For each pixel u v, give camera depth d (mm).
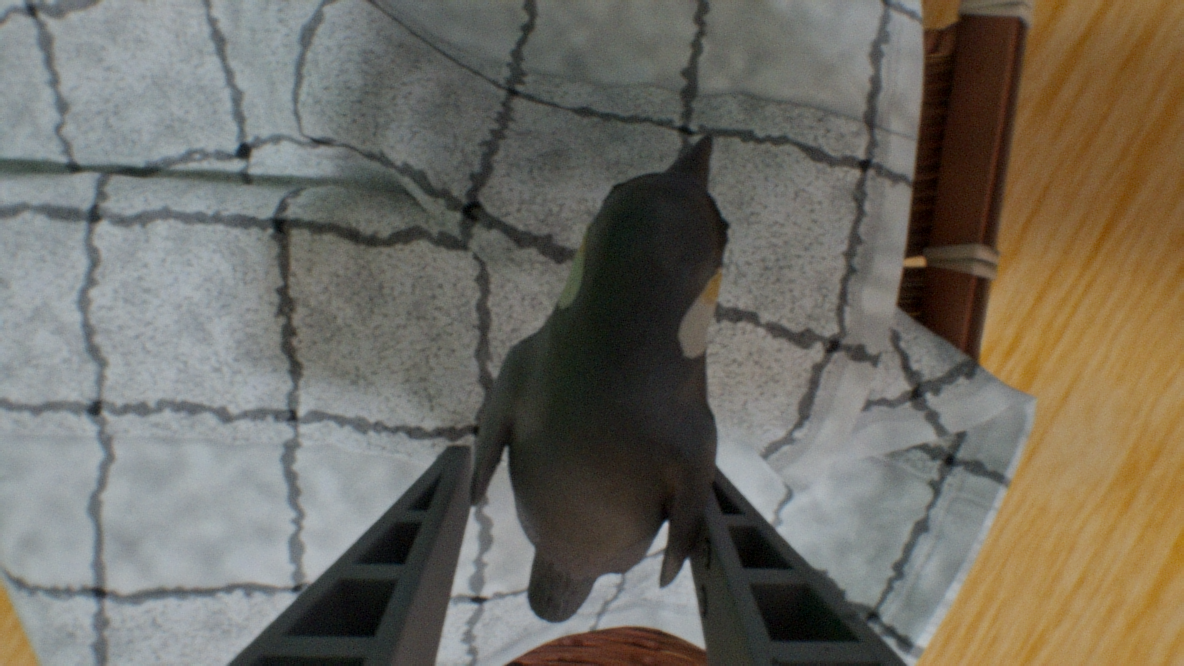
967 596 290
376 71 177
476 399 196
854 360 199
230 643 206
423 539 103
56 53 209
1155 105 286
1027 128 285
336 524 198
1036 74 284
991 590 291
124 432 196
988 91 226
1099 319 288
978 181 222
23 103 211
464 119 180
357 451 196
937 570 197
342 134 173
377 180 204
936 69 240
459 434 195
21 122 212
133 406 195
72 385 194
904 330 206
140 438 196
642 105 208
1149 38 285
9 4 208
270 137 209
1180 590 292
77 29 208
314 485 197
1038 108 285
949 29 239
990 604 291
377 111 173
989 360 288
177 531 197
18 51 210
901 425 209
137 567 197
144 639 198
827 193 200
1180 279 288
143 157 209
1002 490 193
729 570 97
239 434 197
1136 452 290
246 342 192
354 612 96
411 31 197
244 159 209
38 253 189
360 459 196
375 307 191
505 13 217
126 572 197
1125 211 287
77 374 193
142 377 194
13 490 197
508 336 200
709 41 210
